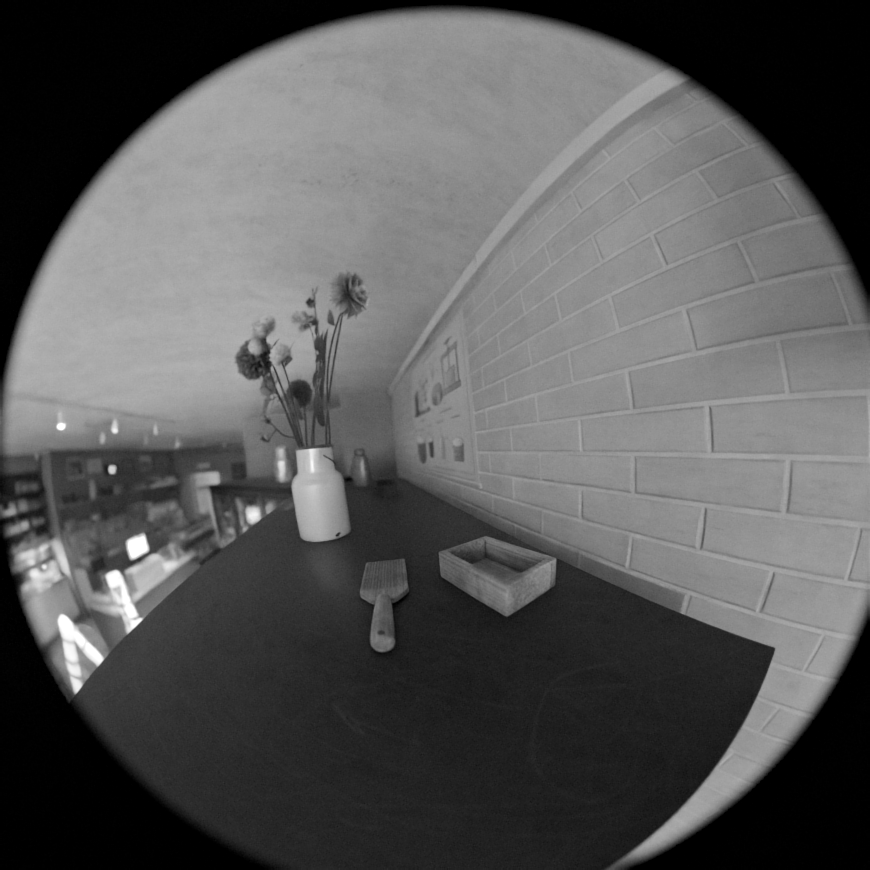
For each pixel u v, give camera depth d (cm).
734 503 19.8
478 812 5.7
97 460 200.4
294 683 16.7
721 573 20.4
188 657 14.8
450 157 31.3
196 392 144.3
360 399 249.1
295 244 50.4
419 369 146.8
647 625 20.0
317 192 35.0
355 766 9.2
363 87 11.2
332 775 7.9
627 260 28.5
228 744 7.1
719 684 8.3
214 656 16.8
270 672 17.4
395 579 38.1
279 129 14.8
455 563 36.2
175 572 216.9
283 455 210.0
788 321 9.2
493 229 56.2
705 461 24.0
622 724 10.0
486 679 18.6
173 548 234.0
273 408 264.8
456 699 16.5
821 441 7.8
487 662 20.8
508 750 10.7
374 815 5.1
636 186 20.1
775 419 13.9
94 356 40.3
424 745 11.7
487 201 45.2
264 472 302.6
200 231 30.0
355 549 54.0
